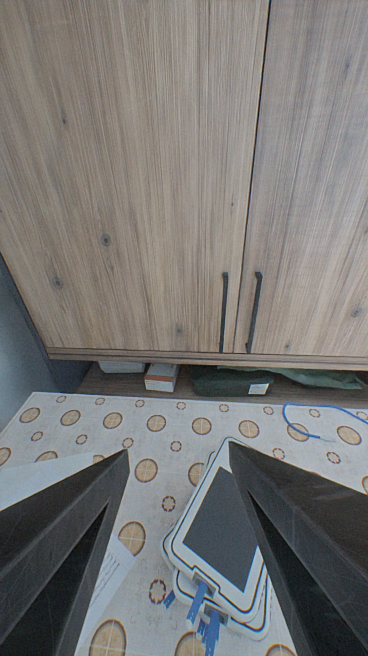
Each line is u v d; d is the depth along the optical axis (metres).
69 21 0.383
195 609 0.254
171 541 0.296
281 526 0.050
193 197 0.507
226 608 0.252
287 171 0.467
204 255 0.574
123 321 0.707
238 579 0.268
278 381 1.001
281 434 0.604
